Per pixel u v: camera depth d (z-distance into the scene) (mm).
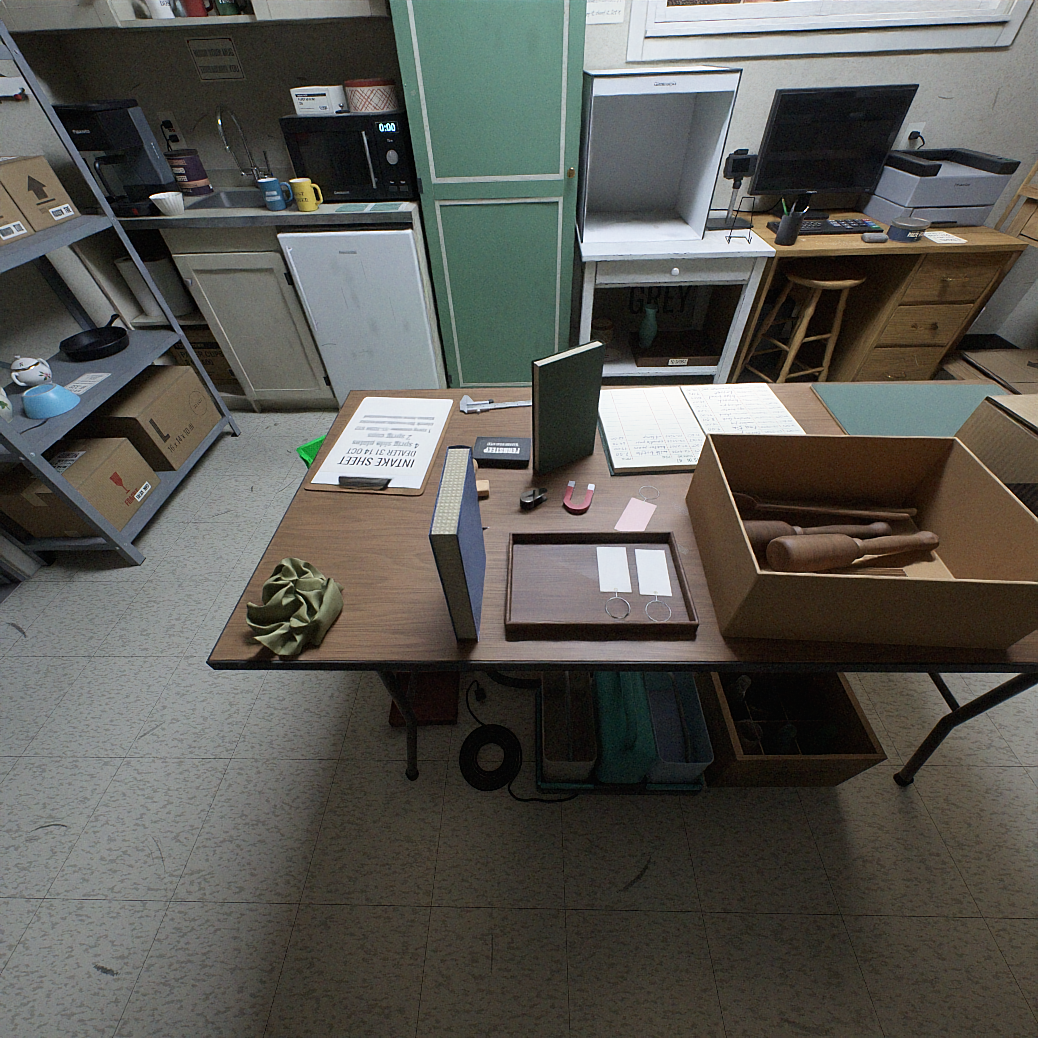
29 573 1702
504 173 1734
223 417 2218
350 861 1078
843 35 1784
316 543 738
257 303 2017
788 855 1063
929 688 1324
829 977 923
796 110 1832
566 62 1510
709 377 2518
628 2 1740
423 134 1649
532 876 1049
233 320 2074
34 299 1738
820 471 718
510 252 1932
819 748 1191
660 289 2447
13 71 1673
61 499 1477
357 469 860
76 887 1059
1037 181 2122
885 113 1834
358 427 957
